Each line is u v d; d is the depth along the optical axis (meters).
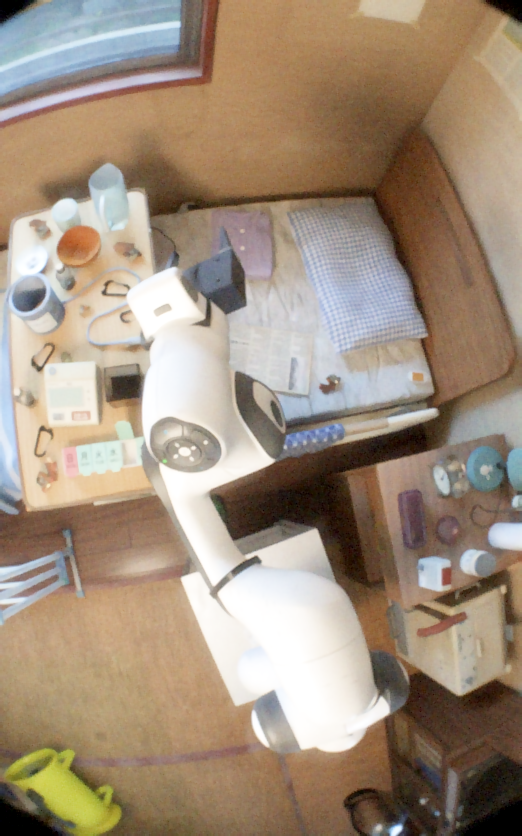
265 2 0.743
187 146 1.295
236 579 0.484
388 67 1.027
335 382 1.463
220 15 0.773
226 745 1.554
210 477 0.507
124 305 1.059
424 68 1.023
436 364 1.533
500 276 1.177
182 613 1.653
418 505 1.171
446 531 1.199
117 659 1.580
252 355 1.451
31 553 1.614
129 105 1.044
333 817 1.504
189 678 1.602
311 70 1.033
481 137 1.045
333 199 1.622
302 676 0.421
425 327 1.490
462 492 1.095
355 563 1.568
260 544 1.595
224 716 1.584
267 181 1.581
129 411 1.020
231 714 1.589
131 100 1.025
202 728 1.560
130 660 1.586
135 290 0.463
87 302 1.054
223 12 0.763
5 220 1.374
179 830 1.401
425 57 0.969
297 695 0.427
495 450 1.244
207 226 1.528
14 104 0.905
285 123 1.268
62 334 1.032
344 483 1.554
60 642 1.559
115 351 1.041
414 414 1.227
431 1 0.698
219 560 0.503
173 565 1.684
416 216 1.432
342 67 1.027
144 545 1.685
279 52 0.946
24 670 1.506
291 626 0.433
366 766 1.590
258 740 1.575
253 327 1.469
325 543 1.770
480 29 0.772
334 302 1.425
